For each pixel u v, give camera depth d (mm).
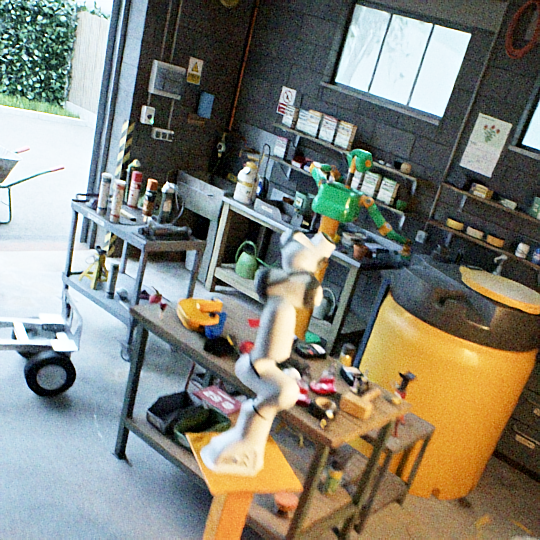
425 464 3546
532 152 4555
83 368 3772
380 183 4968
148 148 5396
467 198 4766
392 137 5025
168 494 2980
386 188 4885
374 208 4371
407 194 5041
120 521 2724
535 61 4321
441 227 4661
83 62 11140
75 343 3410
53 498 2724
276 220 5087
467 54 4573
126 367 3942
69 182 7507
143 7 4803
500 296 3212
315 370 2793
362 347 4764
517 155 4502
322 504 2873
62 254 5334
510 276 4688
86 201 4047
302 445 3476
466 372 3306
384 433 2812
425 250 5045
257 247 5912
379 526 3264
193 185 5614
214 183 6016
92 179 5507
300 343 3023
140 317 2771
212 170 6086
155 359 4155
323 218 4368
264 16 5505
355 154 4328
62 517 2641
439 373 3331
